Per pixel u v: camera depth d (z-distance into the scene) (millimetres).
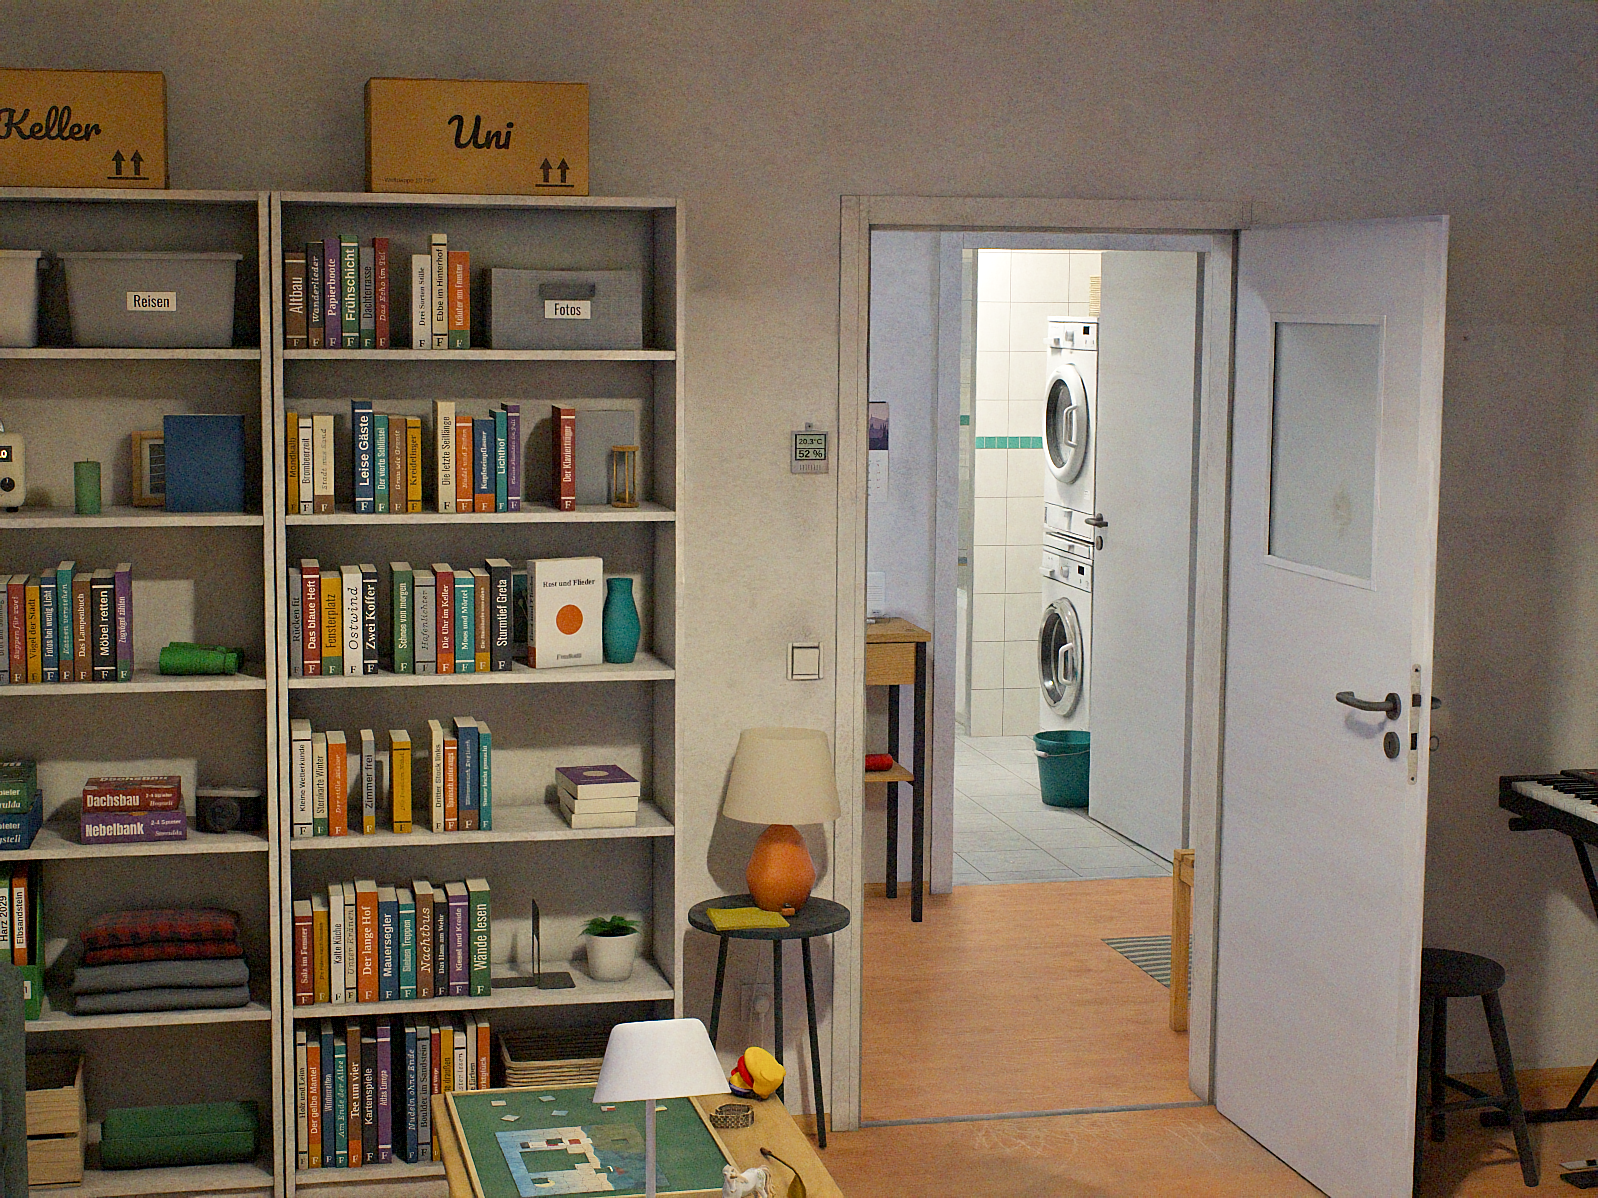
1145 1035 6386
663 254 5195
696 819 5496
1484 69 5684
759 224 5375
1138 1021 6508
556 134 4973
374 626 5036
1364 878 5052
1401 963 4919
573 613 5171
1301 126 5608
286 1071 5064
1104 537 8816
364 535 5252
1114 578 8732
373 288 4964
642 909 5471
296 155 5157
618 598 5211
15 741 5151
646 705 5421
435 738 5080
